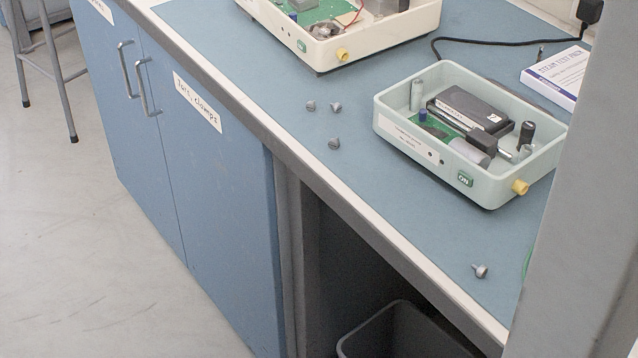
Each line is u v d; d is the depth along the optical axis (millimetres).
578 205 195
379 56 1178
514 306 804
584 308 210
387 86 1116
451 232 888
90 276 2010
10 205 2225
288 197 1218
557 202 201
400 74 1139
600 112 175
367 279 1550
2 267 2041
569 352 225
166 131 1522
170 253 2067
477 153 898
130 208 2205
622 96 168
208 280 1756
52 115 2558
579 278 207
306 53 1108
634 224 181
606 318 205
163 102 1454
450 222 900
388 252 893
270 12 1162
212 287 1752
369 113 1067
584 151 185
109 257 2061
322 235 1353
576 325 216
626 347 236
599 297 203
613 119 173
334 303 1524
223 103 1147
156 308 1924
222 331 1866
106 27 1572
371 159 991
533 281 225
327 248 1388
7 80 2723
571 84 1076
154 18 1285
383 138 1023
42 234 2132
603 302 202
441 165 909
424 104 1031
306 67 1149
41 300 1952
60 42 2914
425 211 915
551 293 220
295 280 1359
